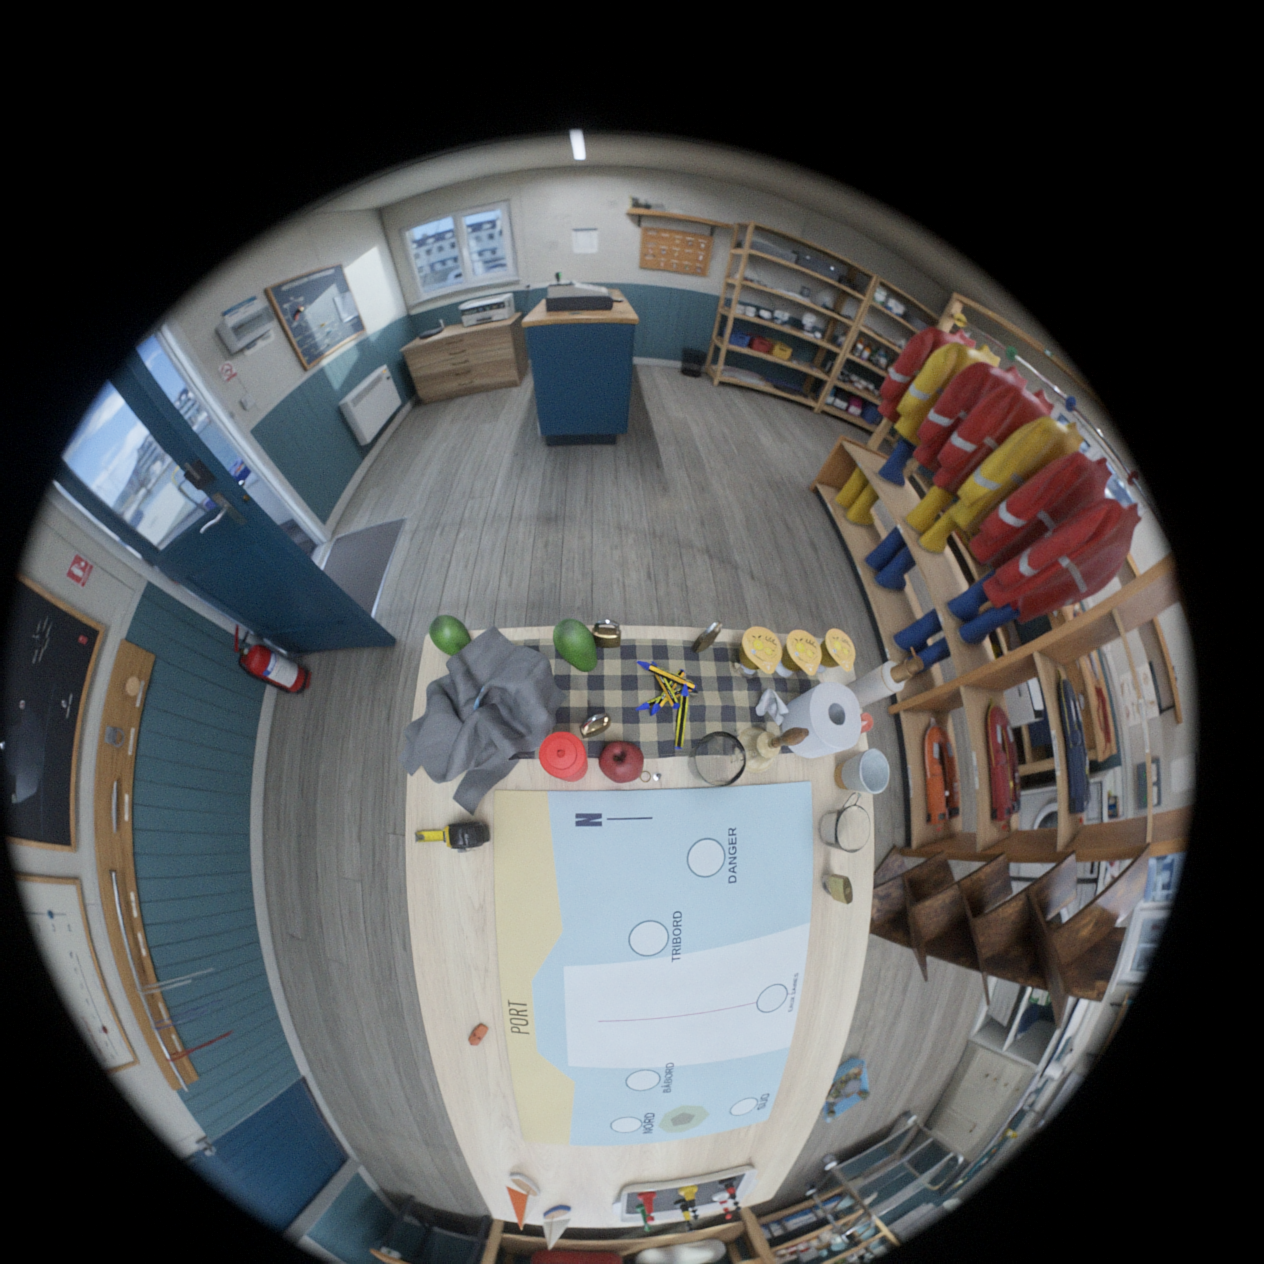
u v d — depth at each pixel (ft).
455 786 1.793
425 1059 3.175
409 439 6.102
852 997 1.448
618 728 1.868
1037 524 1.152
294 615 3.460
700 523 5.204
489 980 1.542
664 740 1.854
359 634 4.169
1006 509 1.354
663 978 1.538
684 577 4.917
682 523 5.176
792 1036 1.394
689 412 6.263
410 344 4.509
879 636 4.640
